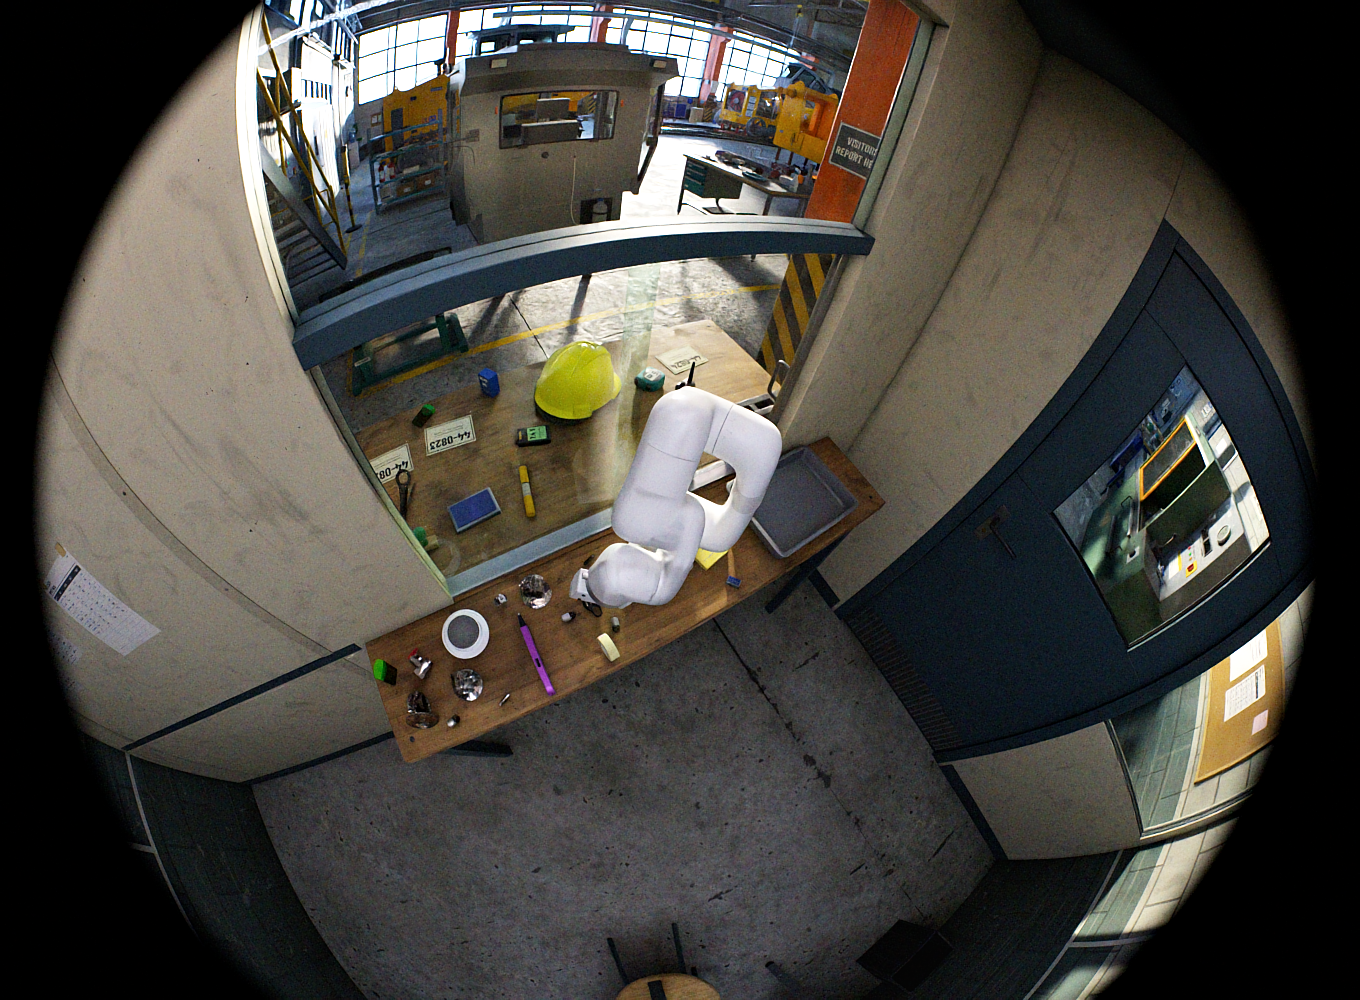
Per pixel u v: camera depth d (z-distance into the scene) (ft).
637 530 1.759
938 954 2.468
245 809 2.401
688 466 1.696
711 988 2.067
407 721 2.078
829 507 3.686
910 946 2.690
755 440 1.840
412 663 2.371
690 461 1.689
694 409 1.629
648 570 1.892
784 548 3.379
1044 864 2.786
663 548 1.857
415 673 2.311
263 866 1.903
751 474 1.922
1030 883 2.658
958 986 1.613
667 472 1.674
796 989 2.295
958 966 2.043
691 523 1.810
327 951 1.589
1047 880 2.399
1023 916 2.101
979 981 1.443
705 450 1.960
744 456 1.874
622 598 1.902
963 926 2.878
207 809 1.566
